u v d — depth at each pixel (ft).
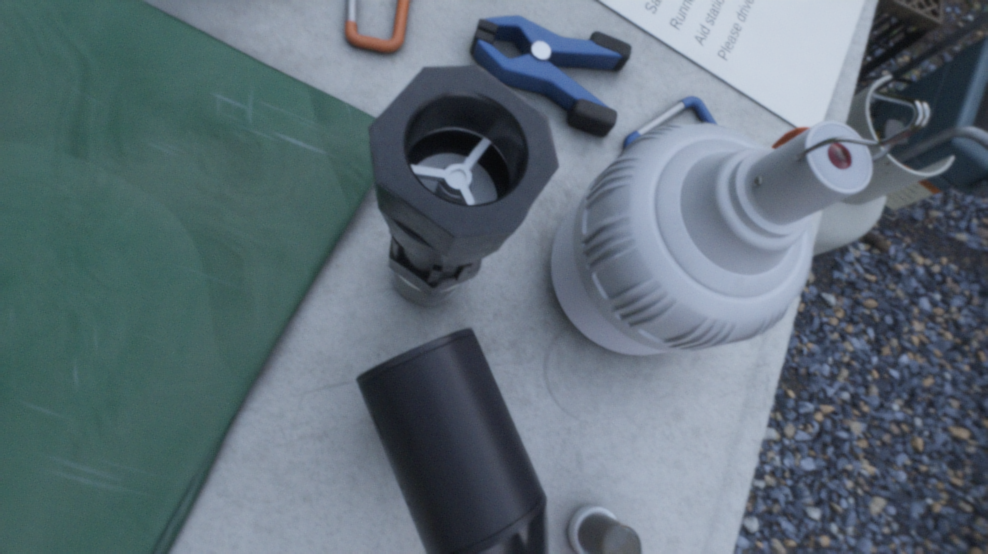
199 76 1.044
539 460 1.071
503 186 0.736
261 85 1.071
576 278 0.975
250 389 0.976
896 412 4.231
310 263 1.035
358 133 1.092
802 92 1.472
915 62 4.368
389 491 0.991
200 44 1.055
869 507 3.992
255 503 0.935
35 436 0.871
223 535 0.913
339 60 1.170
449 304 1.102
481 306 1.117
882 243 4.506
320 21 1.181
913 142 3.916
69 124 0.982
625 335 0.958
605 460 1.104
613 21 1.379
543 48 1.224
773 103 1.437
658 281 0.791
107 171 0.991
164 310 0.957
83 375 0.906
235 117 1.049
